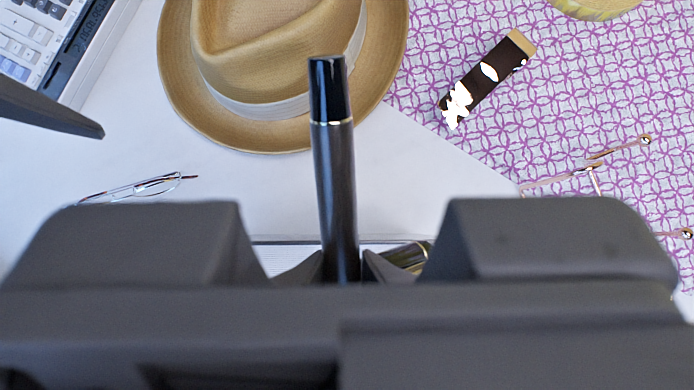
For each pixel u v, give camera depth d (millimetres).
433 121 477
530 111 478
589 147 475
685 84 480
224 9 390
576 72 481
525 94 479
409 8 487
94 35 454
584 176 473
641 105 478
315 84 116
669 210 470
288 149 460
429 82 481
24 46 463
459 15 486
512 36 432
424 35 484
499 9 486
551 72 481
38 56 463
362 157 479
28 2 466
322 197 130
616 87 480
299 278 102
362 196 476
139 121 483
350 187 129
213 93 472
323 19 373
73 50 463
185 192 477
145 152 480
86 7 466
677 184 472
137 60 488
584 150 475
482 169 478
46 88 460
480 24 485
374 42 481
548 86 480
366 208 475
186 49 487
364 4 462
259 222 475
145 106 484
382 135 481
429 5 487
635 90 479
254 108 447
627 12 479
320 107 118
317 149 124
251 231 474
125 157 480
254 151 454
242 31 390
